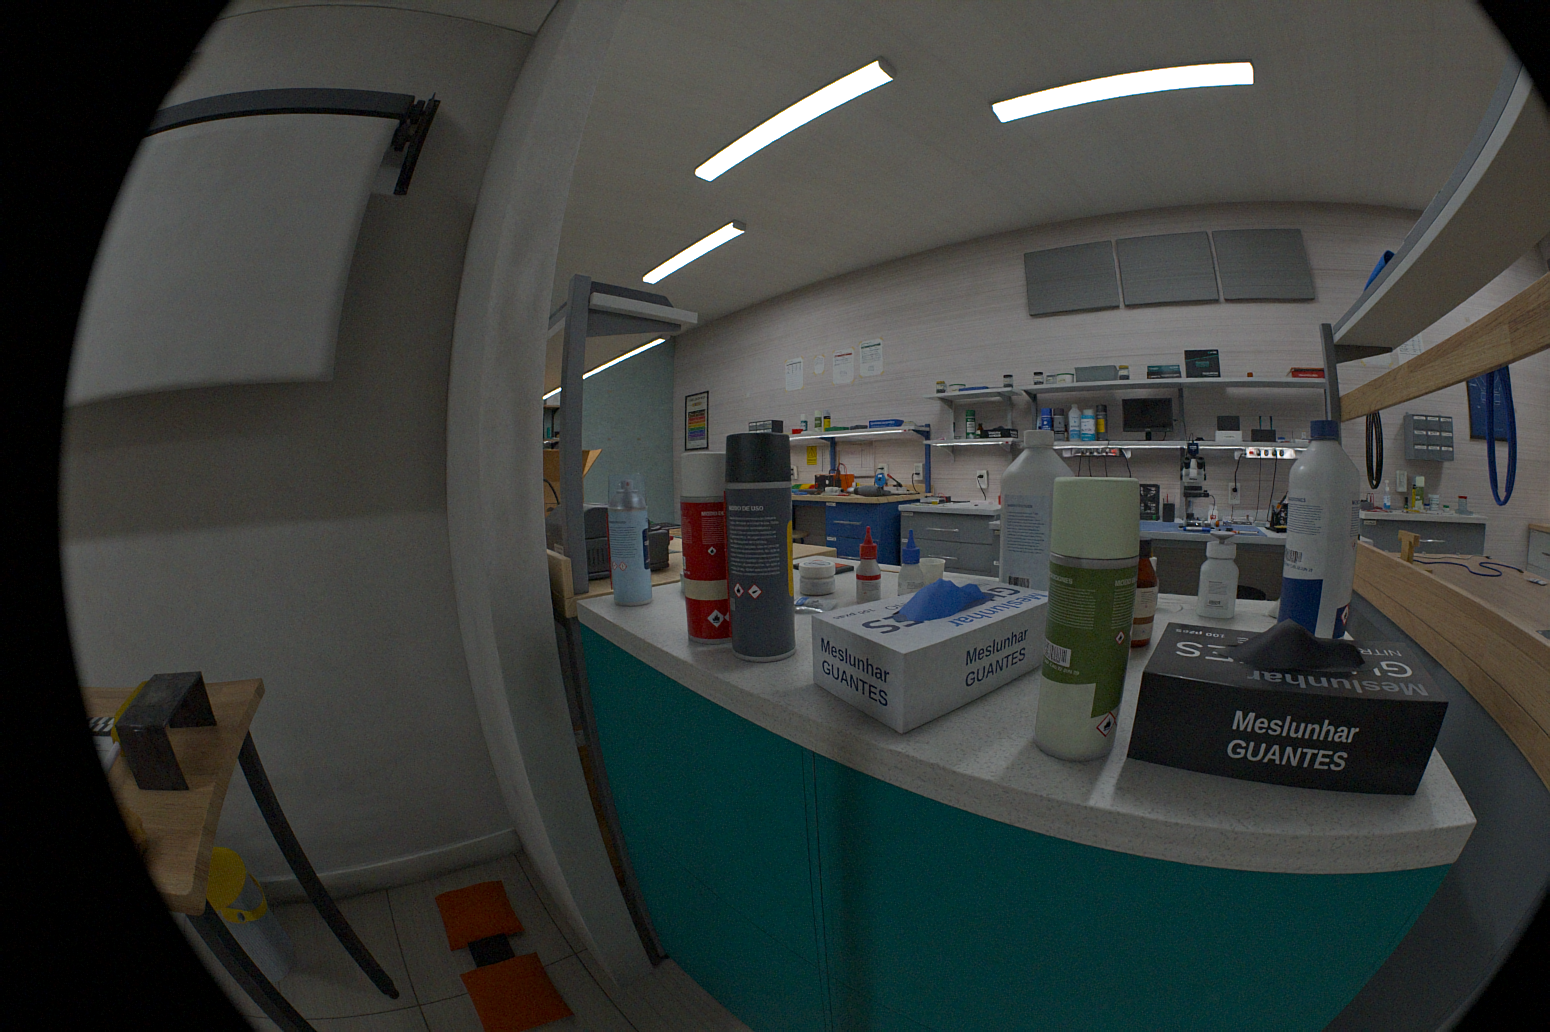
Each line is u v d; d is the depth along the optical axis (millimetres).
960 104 1685
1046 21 1098
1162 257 2296
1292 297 1828
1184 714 231
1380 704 141
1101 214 2522
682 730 471
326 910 263
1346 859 114
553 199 570
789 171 2276
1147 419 2355
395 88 546
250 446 466
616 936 631
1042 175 2199
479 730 937
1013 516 520
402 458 810
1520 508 817
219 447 387
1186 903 174
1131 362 2539
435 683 857
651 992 615
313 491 619
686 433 5302
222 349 305
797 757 360
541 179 546
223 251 244
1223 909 158
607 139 1752
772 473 447
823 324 3988
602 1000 556
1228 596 484
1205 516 2293
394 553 795
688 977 680
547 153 542
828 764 339
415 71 571
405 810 715
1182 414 2320
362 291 666
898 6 1121
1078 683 262
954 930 272
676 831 522
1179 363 2356
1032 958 232
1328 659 200
